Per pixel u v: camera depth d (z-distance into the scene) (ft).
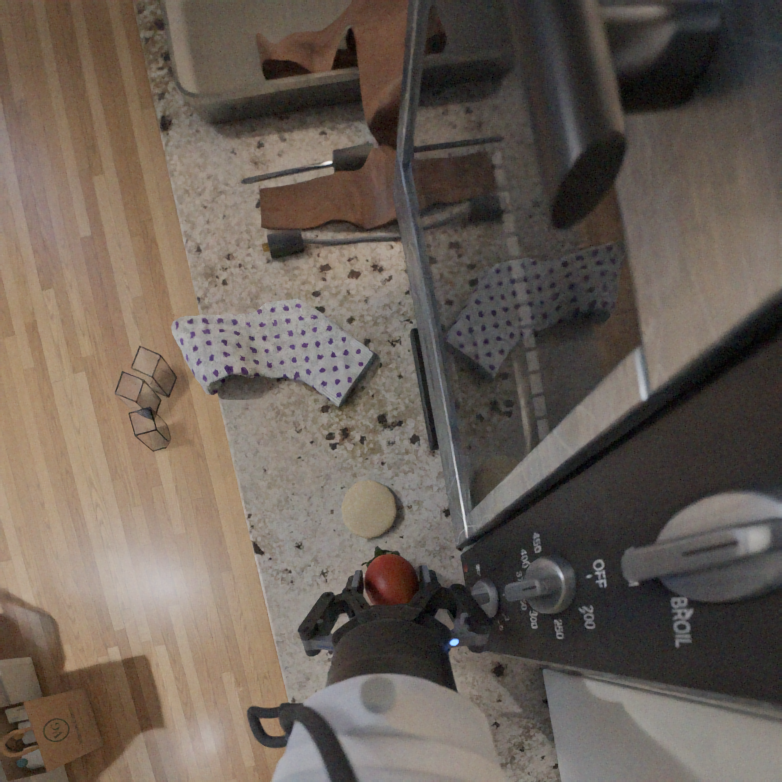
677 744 0.580
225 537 3.918
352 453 0.971
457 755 0.253
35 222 3.595
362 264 0.928
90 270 3.650
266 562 0.993
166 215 3.614
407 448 0.972
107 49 3.446
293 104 0.867
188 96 0.811
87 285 3.663
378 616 0.627
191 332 0.863
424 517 0.989
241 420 0.959
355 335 0.944
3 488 3.833
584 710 0.829
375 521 0.958
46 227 3.602
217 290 0.928
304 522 0.985
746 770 0.470
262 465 0.970
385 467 0.975
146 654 4.017
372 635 0.441
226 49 0.869
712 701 0.531
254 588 3.971
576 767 0.920
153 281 3.671
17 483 3.831
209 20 0.861
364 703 0.251
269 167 0.902
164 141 0.893
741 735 0.467
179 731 4.101
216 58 0.871
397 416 0.964
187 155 0.896
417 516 0.988
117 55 3.454
